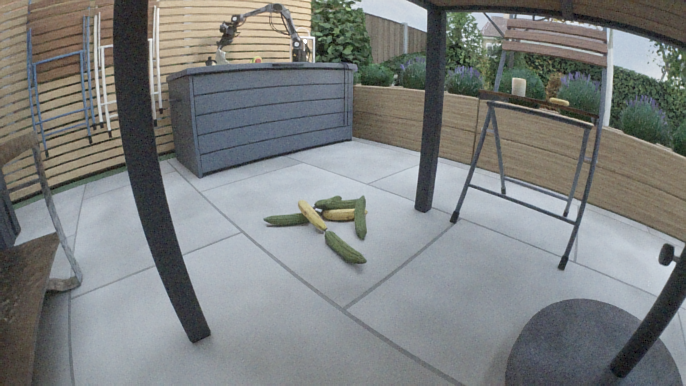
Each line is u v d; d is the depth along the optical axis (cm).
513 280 64.0
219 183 126.3
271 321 54.4
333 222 94.0
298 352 47.5
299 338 50.7
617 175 93.1
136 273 63.8
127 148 30.5
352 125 215.6
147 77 29.4
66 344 36.6
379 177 134.1
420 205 100.6
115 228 84.5
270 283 65.6
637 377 23.3
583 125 56.5
